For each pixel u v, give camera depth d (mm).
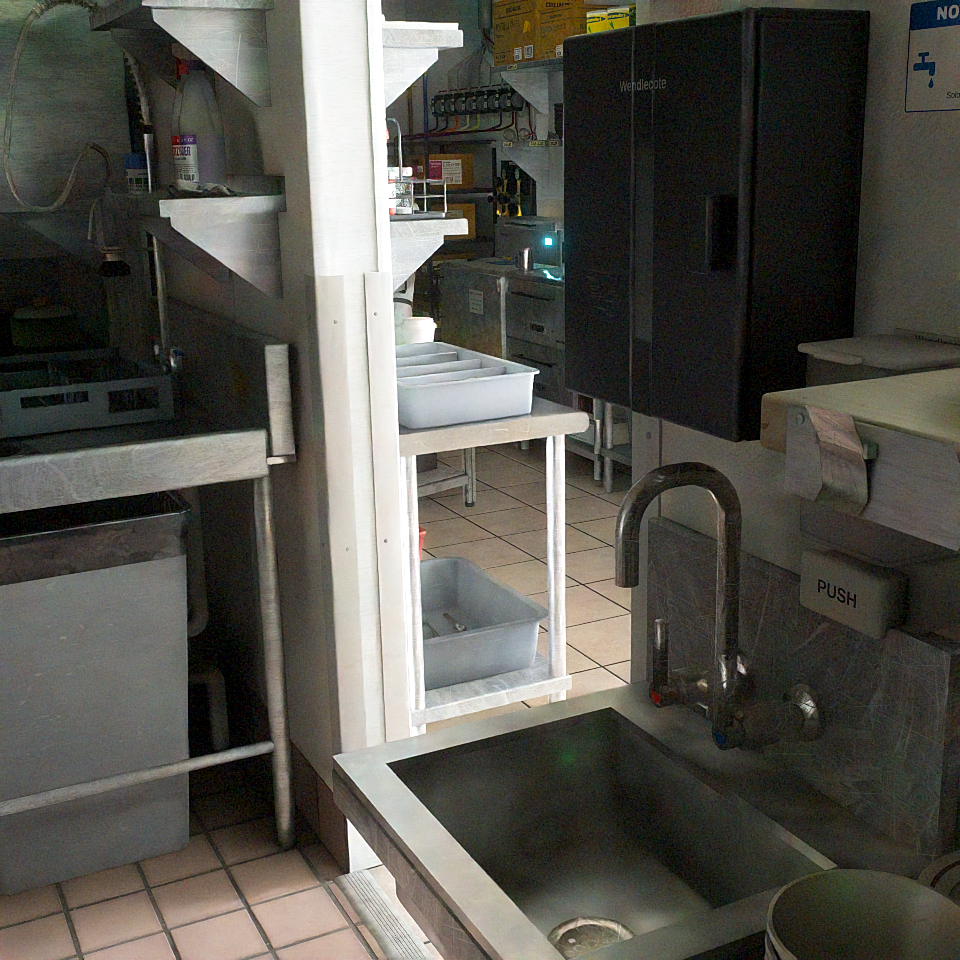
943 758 1013
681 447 1316
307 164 2224
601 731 1341
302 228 2302
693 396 1077
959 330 963
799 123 994
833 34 990
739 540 1132
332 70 2206
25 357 3104
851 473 680
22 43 2732
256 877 2581
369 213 2294
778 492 1184
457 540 4755
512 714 1330
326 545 2415
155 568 2485
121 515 2675
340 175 2254
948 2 929
